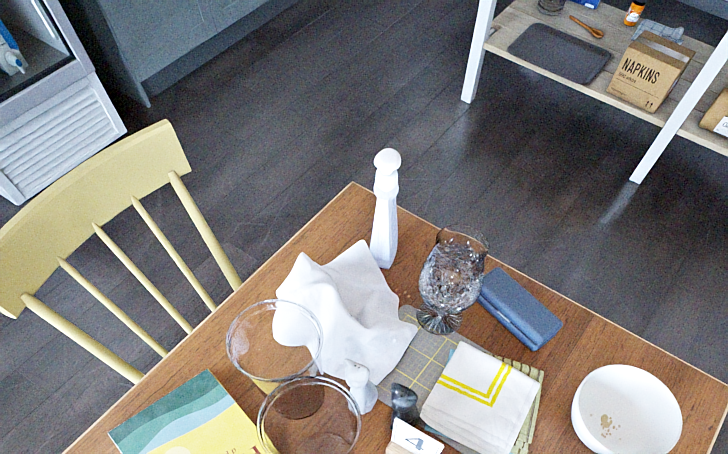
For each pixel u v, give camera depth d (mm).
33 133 1497
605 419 562
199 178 1723
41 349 1407
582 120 1958
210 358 584
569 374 598
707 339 1534
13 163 1497
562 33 1763
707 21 2310
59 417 1323
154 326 1458
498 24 1794
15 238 521
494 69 2073
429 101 1963
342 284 610
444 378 564
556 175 1816
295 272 558
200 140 1805
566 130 1927
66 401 1343
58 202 548
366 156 1810
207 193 1695
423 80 2018
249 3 1958
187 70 1952
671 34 1800
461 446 547
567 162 1849
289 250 659
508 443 540
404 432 470
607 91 1650
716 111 1524
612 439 553
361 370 461
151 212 1646
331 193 1723
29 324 1440
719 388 600
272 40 2085
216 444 526
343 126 1875
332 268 646
